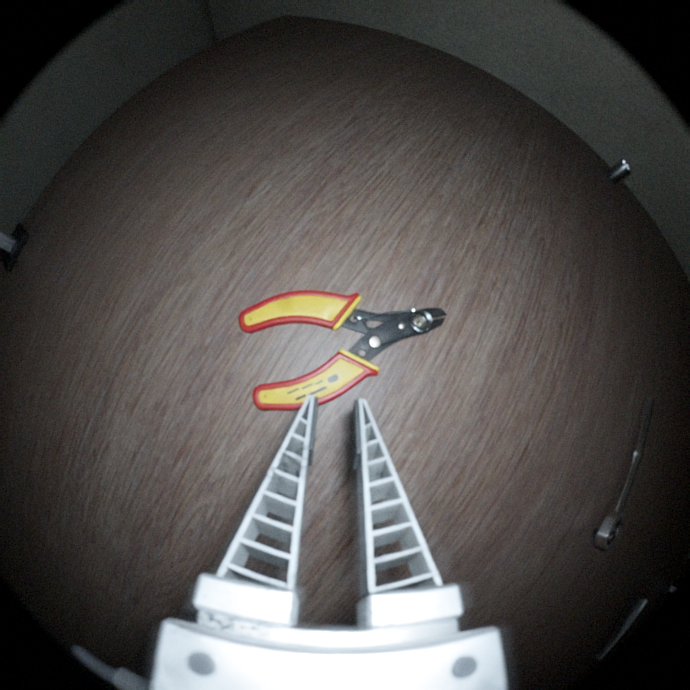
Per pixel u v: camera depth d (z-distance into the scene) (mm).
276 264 204
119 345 186
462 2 206
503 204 230
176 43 378
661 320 237
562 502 189
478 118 254
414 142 234
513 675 143
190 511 171
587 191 254
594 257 234
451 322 206
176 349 189
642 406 212
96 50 192
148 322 190
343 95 242
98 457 169
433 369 200
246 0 308
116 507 164
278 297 192
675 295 254
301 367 194
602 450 200
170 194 208
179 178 212
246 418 186
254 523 80
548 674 135
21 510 139
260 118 229
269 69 248
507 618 166
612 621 153
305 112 233
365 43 277
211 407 185
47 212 198
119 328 188
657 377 221
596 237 240
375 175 222
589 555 180
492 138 248
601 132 299
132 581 151
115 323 188
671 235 325
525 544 181
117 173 210
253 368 191
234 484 178
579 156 270
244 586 54
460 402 197
